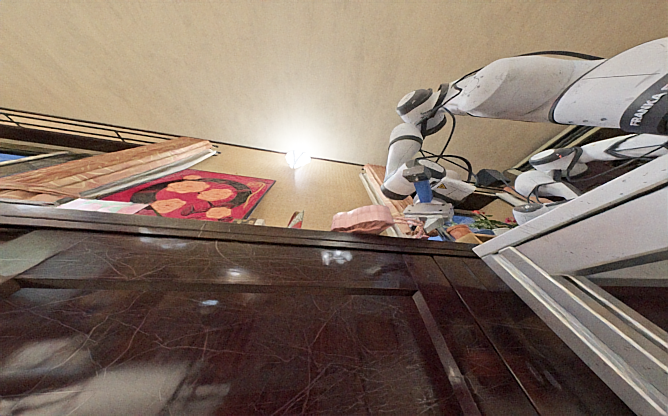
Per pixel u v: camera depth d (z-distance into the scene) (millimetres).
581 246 118
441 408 141
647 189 96
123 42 1056
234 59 1129
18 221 201
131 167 755
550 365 178
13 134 1119
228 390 129
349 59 1137
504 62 255
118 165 714
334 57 1127
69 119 1396
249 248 237
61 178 582
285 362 148
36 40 1044
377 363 159
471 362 167
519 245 154
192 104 1349
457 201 326
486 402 144
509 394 151
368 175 1286
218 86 1252
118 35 1031
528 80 253
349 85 1258
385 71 1192
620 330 100
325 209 952
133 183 767
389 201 905
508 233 162
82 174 617
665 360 89
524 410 144
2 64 1135
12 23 986
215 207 722
